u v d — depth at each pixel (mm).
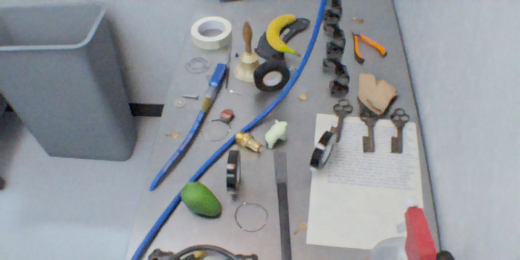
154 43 1841
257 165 951
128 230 1835
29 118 1819
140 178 2002
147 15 1722
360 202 889
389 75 1119
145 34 1803
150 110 2193
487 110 653
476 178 684
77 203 1918
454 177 784
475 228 672
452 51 815
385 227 852
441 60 881
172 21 1741
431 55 949
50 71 1557
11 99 1713
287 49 1145
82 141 1939
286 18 1214
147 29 1781
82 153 2026
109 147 1963
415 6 1080
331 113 1040
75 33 1706
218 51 1185
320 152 872
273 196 903
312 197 899
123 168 2037
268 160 959
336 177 928
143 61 1930
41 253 1759
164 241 841
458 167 767
